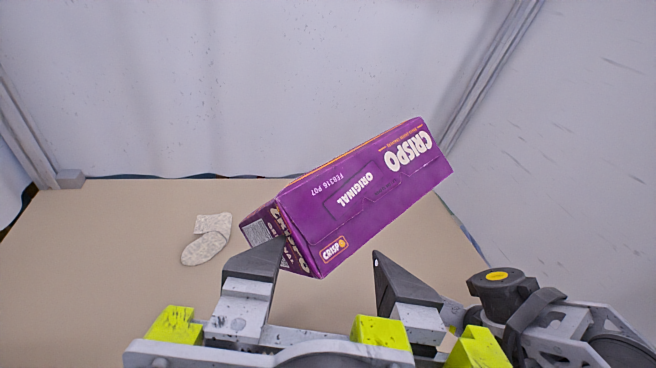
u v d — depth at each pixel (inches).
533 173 26.11
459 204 34.77
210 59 23.01
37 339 17.11
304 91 27.01
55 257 20.95
